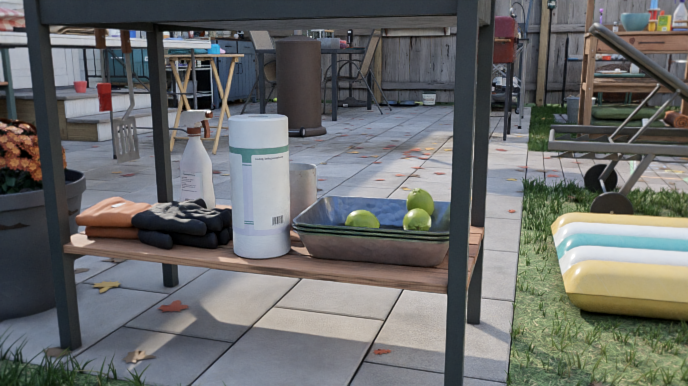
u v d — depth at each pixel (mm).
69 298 1358
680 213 2571
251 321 1533
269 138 1179
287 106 5103
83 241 1353
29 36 1236
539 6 7831
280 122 1190
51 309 1610
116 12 1175
